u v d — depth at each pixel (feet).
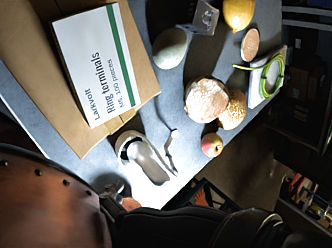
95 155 1.290
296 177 12.730
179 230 0.394
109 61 0.661
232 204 5.367
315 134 7.301
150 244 0.414
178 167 1.832
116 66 0.681
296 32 5.781
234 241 0.298
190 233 0.383
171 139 1.570
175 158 1.764
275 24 1.959
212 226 0.377
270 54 1.982
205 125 1.848
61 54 0.599
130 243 0.445
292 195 13.367
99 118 0.711
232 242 0.299
